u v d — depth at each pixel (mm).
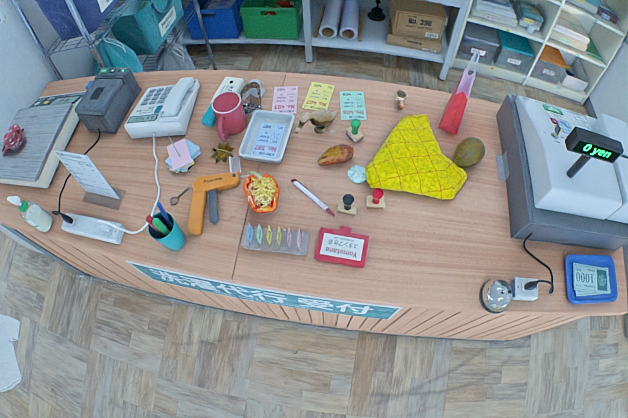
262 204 846
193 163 918
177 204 888
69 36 1080
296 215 871
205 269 816
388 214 869
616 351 1453
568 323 1564
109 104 922
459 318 1056
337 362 1552
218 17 2061
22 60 969
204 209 871
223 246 840
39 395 1389
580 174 689
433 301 777
